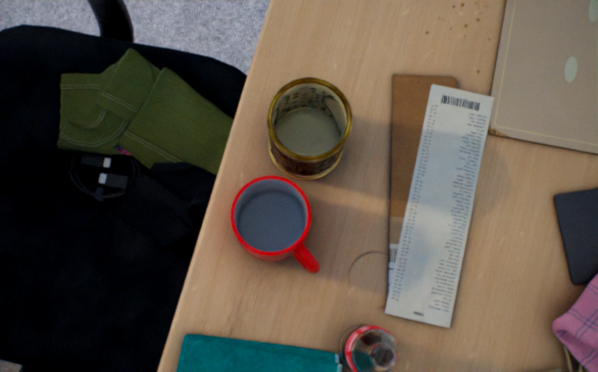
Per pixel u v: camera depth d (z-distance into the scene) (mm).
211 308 916
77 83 1232
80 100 1228
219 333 912
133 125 1201
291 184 843
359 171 942
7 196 1210
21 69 1236
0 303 1187
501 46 963
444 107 950
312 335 914
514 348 917
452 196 936
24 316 1186
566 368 915
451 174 939
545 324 922
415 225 929
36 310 1187
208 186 1209
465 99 952
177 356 908
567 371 915
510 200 941
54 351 1185
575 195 937
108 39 1264
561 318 893
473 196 939
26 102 1227
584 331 879
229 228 929
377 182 940
